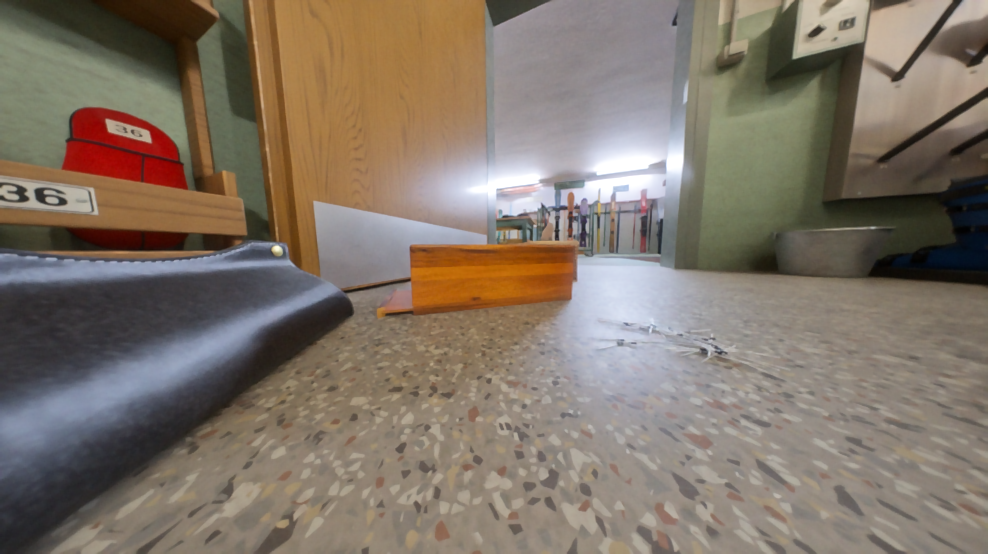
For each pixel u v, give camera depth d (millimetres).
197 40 291
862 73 644
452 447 88
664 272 771
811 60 674
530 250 320
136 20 264
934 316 251
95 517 66
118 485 75
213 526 63
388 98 503
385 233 502
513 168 4044
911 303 310
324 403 115
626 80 1974
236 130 355
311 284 229
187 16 260
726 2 779
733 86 793
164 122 292
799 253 646
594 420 102
